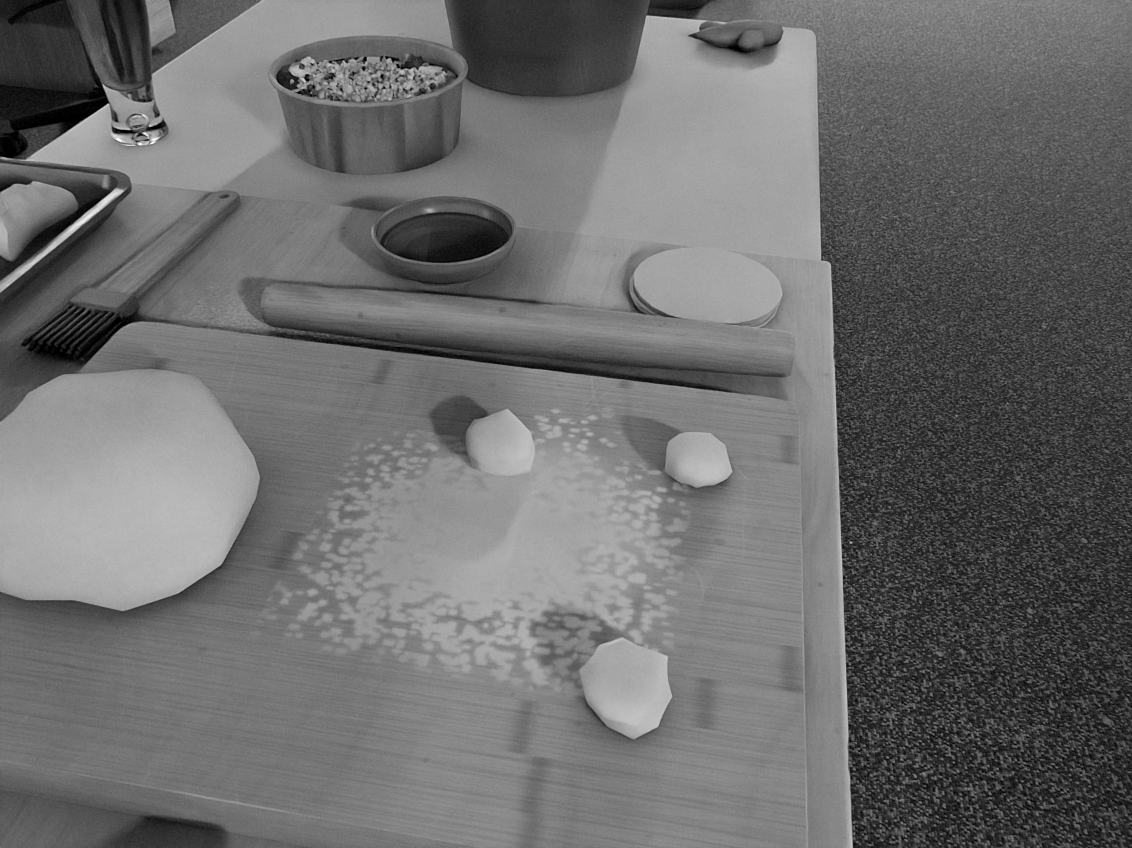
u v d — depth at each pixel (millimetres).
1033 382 1775
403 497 405
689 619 360
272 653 344
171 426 357
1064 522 1495
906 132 2656
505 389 465
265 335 530
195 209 625
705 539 392
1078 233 2227
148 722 321
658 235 671
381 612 358
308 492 407
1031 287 2036
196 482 354
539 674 339
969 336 1887
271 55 927
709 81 902
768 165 763
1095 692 1254
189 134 781
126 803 313
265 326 537
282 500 403
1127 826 1113
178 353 481
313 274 581
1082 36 3341
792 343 493
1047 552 1445
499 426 413
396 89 724
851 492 1536
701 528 397
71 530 334
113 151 753
